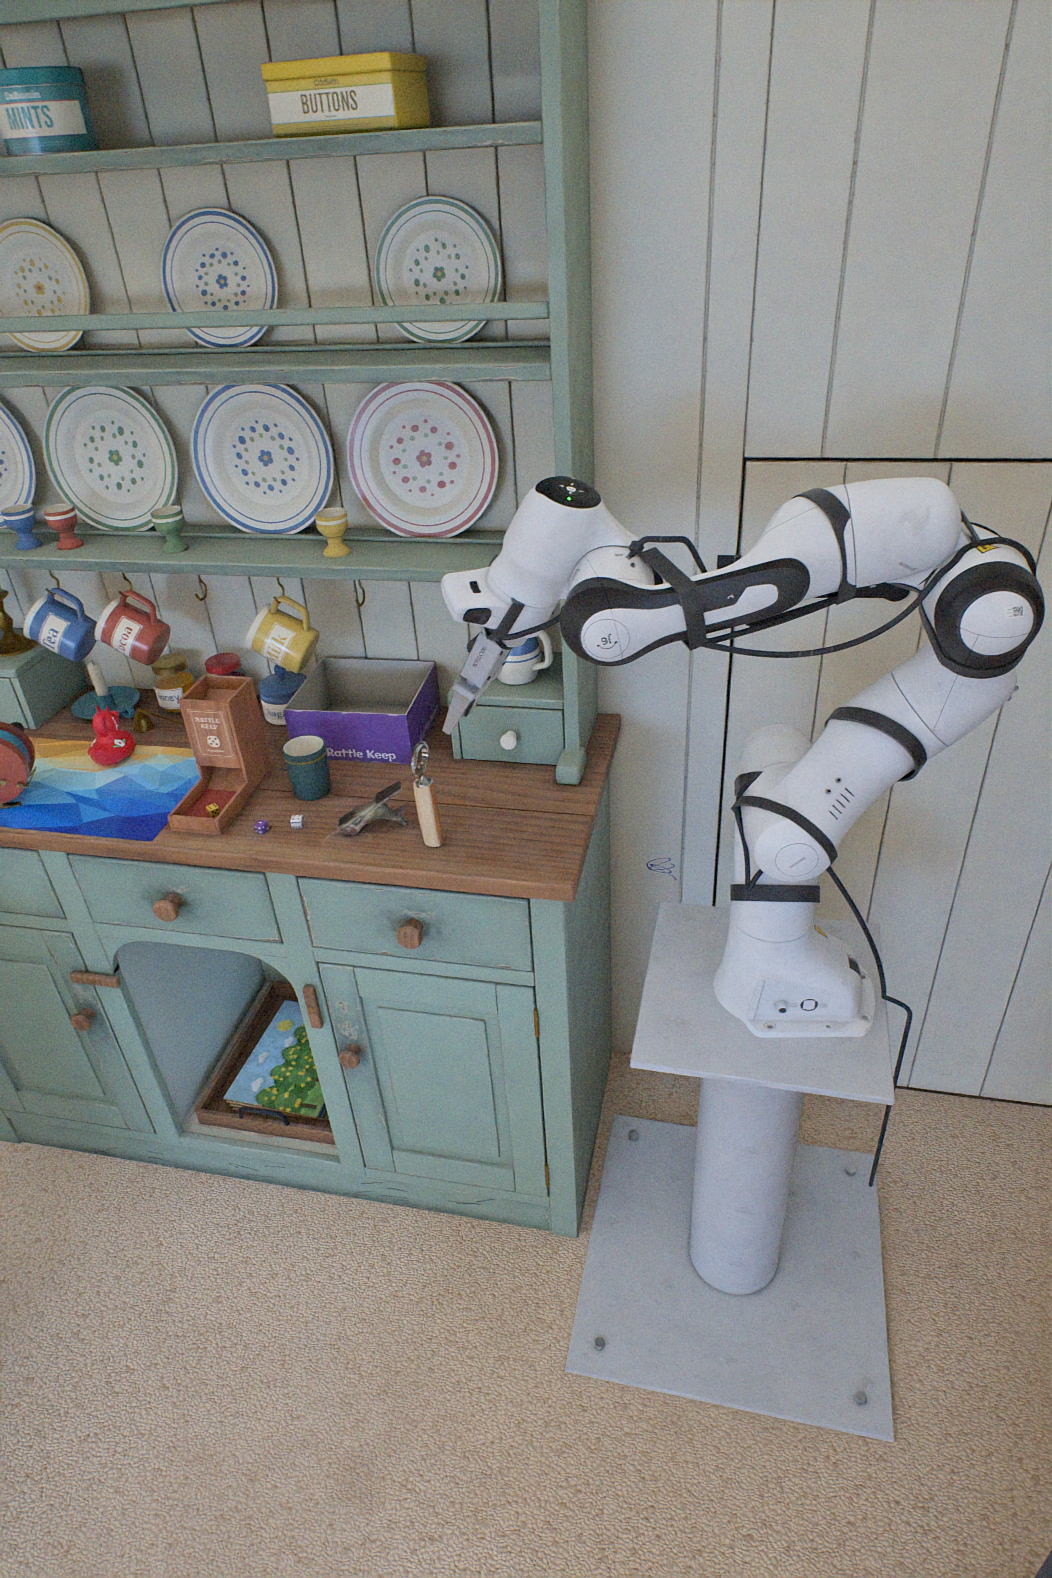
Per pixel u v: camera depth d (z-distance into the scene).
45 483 1.704
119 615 1.612
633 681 1.692
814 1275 1.767
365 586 1.683
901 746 1.120
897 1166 1.952
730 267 1.314
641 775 1.796
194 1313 1.786
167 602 1.788
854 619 1.549
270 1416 1.634
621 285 1.354
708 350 1.376
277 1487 1.548
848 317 1.317
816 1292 1.741
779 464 1.442
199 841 1.484
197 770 1.651
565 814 1.489
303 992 1.602
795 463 1.437
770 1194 1.586
